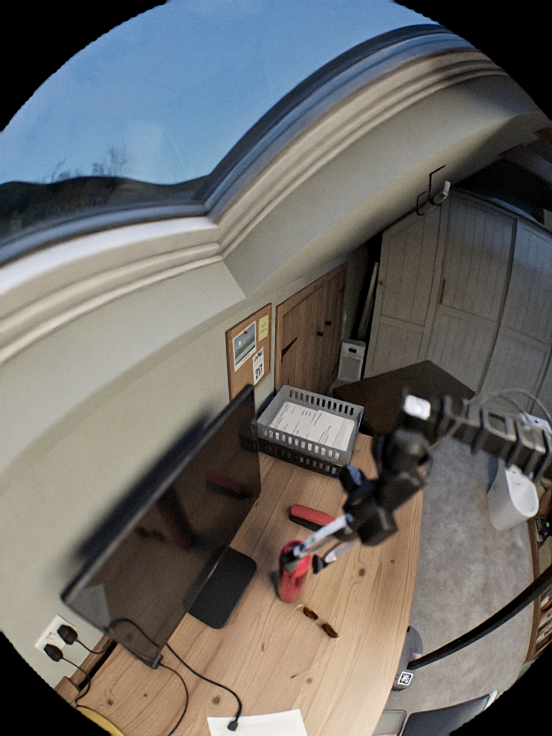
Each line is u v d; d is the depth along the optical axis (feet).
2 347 0.695
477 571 3.777
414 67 0.727
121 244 1.036
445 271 6.919
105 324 1.200
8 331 0.679
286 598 1.837
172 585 1.348
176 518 1.352
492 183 6.054
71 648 1.004
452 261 6.707
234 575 2.050
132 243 1.098
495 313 6.637
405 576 2.021
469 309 7.031
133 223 1.103
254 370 3.355
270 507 2.723
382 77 0.840
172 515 1.316
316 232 1.754
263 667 1.416
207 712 1.019
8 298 0.602
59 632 0.908
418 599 3.627
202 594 1.867
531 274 5.425
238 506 2.092
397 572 2.068
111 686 0.948
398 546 2.297
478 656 2.245
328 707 1.104
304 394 3.739
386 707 2.032
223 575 2.039
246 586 1.975
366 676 1.299
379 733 1.082
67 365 0.983
